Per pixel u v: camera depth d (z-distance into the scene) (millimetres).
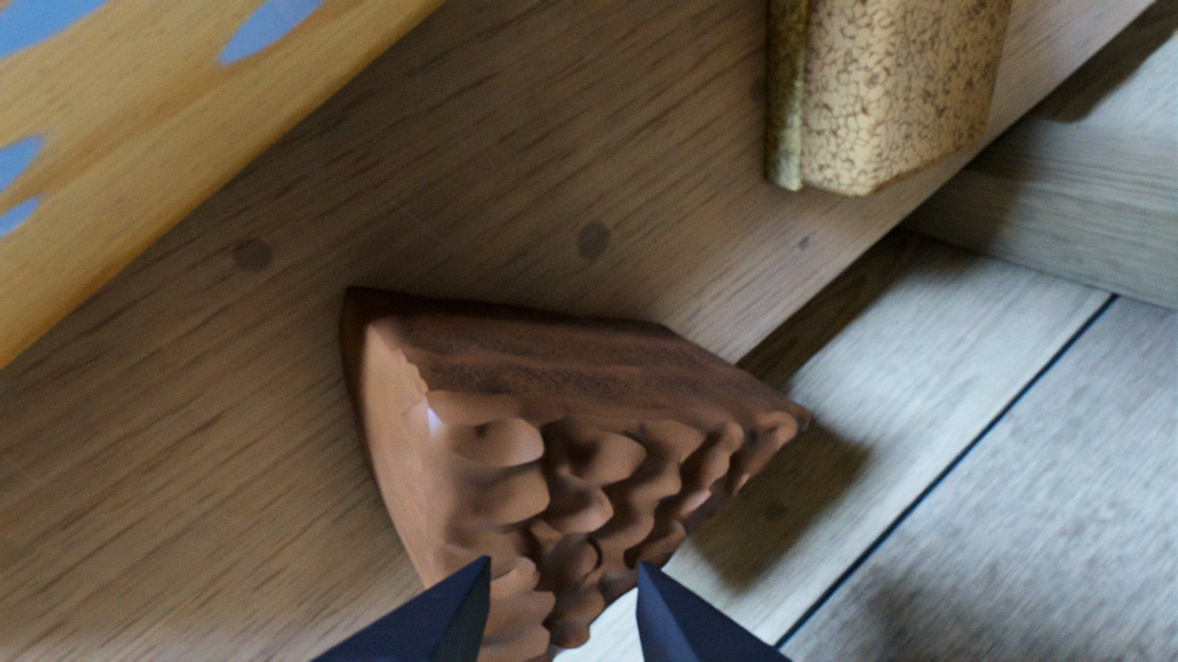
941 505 231
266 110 95
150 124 88
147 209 92
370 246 145
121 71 84
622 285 194
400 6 99
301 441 156
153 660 158
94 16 81
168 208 93
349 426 161
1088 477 220
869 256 335
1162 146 252
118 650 152
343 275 144
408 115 138
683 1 164
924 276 311
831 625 216
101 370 125
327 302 145
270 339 141
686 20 167
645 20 160
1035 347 262
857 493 245
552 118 157
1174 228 231
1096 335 256
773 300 240
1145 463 216
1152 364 240
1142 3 306
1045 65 279
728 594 236
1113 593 194
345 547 176
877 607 214
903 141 179
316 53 96
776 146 198
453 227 155
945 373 269
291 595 173
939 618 206
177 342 131
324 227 138
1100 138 268
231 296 133
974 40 178
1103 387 240
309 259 139
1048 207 264
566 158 164
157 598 152
